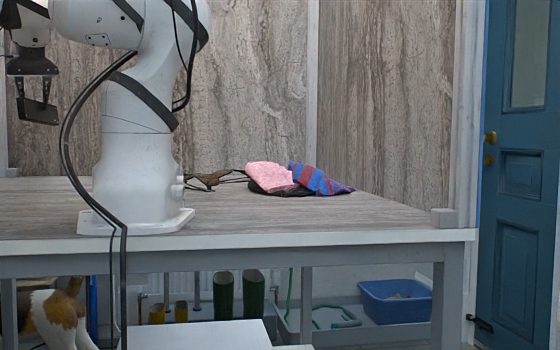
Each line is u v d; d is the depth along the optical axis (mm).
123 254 597
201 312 2205
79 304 1775
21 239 617
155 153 741
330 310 2500
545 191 1737
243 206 916
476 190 716
